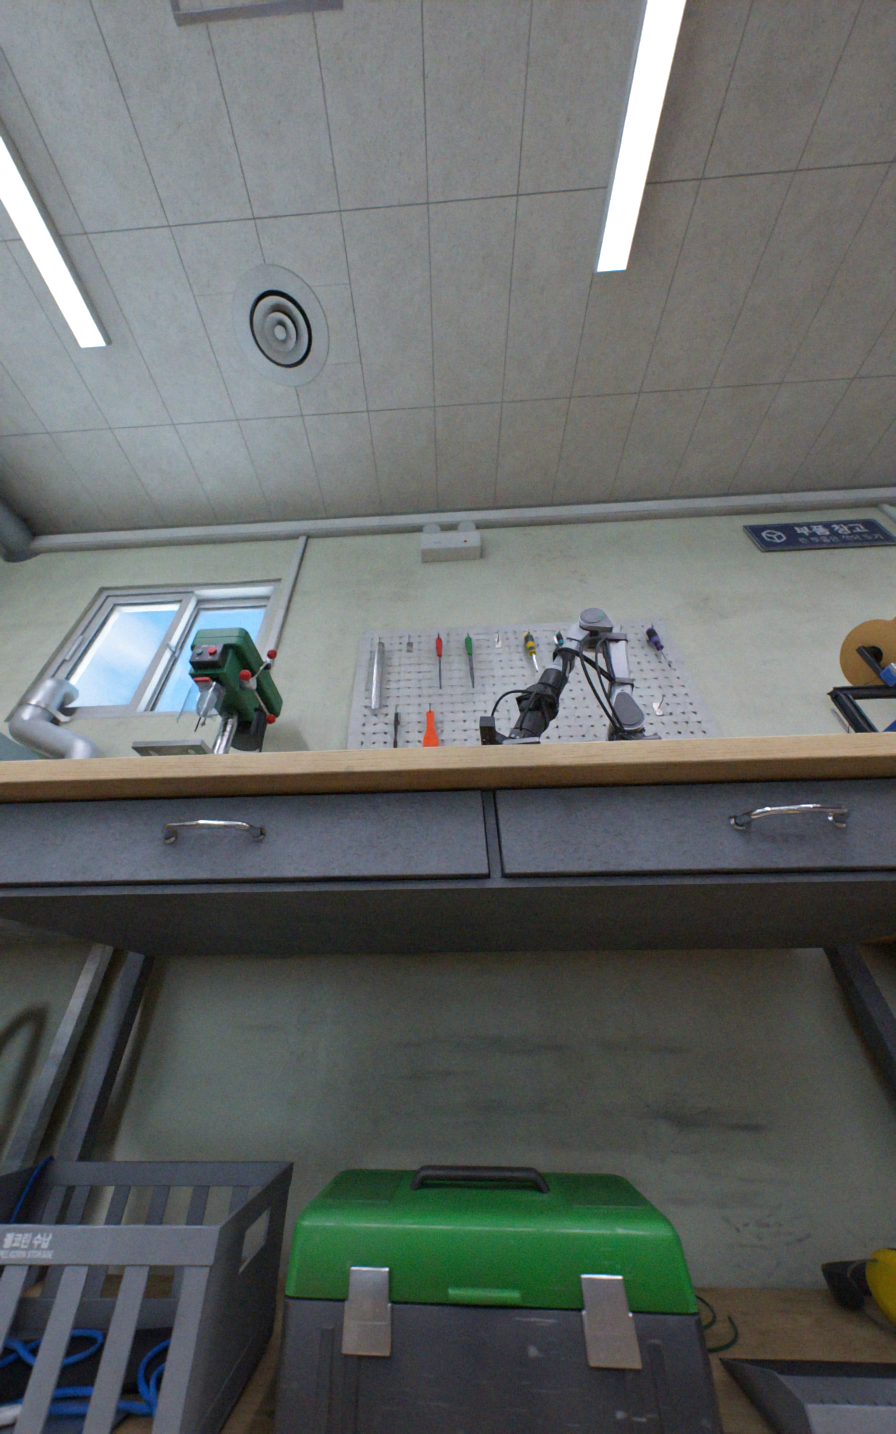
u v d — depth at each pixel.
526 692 0.909
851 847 0.554
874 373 1.846
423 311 1.685
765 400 1.924
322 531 2.222
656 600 1.810
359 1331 0.406
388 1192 0.510
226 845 0.604
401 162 1.397
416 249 1.552
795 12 1.194
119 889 0.590
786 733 1.391
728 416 1.973
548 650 1.643
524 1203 0.482
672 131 1.351
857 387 1.886
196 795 0.657
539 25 1.208
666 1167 0.831
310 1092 0.927
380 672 1.585
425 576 2.001
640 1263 0.419
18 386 1.875
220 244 1.541
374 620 1.836
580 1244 0.430
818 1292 0.696
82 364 1.815
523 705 0.920
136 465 2.136
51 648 1.847
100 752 1.439
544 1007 0.993
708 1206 0.798
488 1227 0.443
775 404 1.936
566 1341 0.396
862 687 1.113
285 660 1.722
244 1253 0.796
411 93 1.295
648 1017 0.971
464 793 0.631
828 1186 0.805
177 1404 0.389
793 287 1.633
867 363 1.819
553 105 1.312
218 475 2.175
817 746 0.582
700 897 0.605
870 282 1.623
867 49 1.239
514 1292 0.412
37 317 1.696
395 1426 0.379
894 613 1.686
